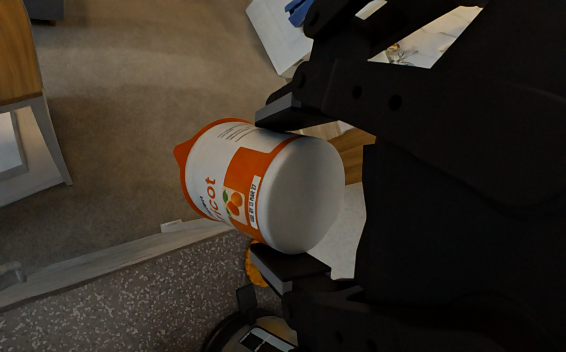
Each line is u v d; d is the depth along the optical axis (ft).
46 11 2.433
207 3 5.304
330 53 0.201
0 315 0.455
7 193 1.900
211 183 0.338
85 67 3.158
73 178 2.808
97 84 3.260
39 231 2.372
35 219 2.368
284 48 5.929
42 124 1.191
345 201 1.007
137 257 1.138
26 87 0.873
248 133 0.345
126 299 0.711
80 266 1.360
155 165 3.652
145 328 0.722
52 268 1.707
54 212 2.554
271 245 0.287
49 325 0.527
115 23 3.613
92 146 3.064
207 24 5.134
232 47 5.503
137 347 0.683
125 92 3.555
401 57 6.728
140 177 3.450
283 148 0.276
